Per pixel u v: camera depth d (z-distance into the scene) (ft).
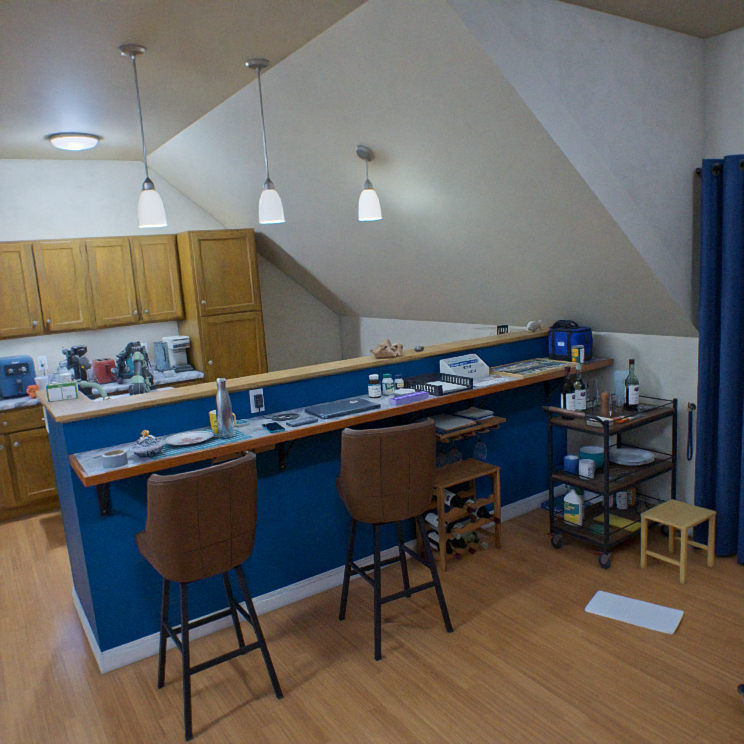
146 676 9.223
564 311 13.509
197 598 10.100
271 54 10.128
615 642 9.236
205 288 17.789
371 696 8.477
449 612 10.384
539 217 10.835
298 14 8.583
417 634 9.833
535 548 12.408
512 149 9.572
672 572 11.080
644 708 7.844
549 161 9.388
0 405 15.259
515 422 13.706
